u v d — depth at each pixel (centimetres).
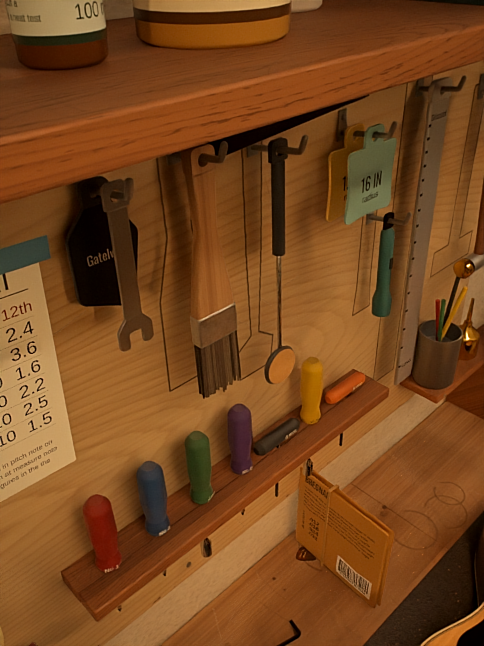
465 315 112.8
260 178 59.3
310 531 90.8
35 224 44.8
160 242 53.7
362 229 75.1
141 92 25.3
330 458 93.1
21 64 30.9
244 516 81.9
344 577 88.4
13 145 20.7
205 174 49.0
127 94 25.0
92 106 23.5
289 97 28.8
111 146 23.3
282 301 69.4
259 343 69.4
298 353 75.8
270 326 69.6
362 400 81.3
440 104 70.7
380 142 63.2
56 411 52.8
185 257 56.4
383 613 85.2
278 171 55.0
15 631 59.8
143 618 77.4
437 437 113.5
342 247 73.6
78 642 67.4
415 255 80.0
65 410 53.4
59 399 52.5
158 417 62.3
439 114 71.4
